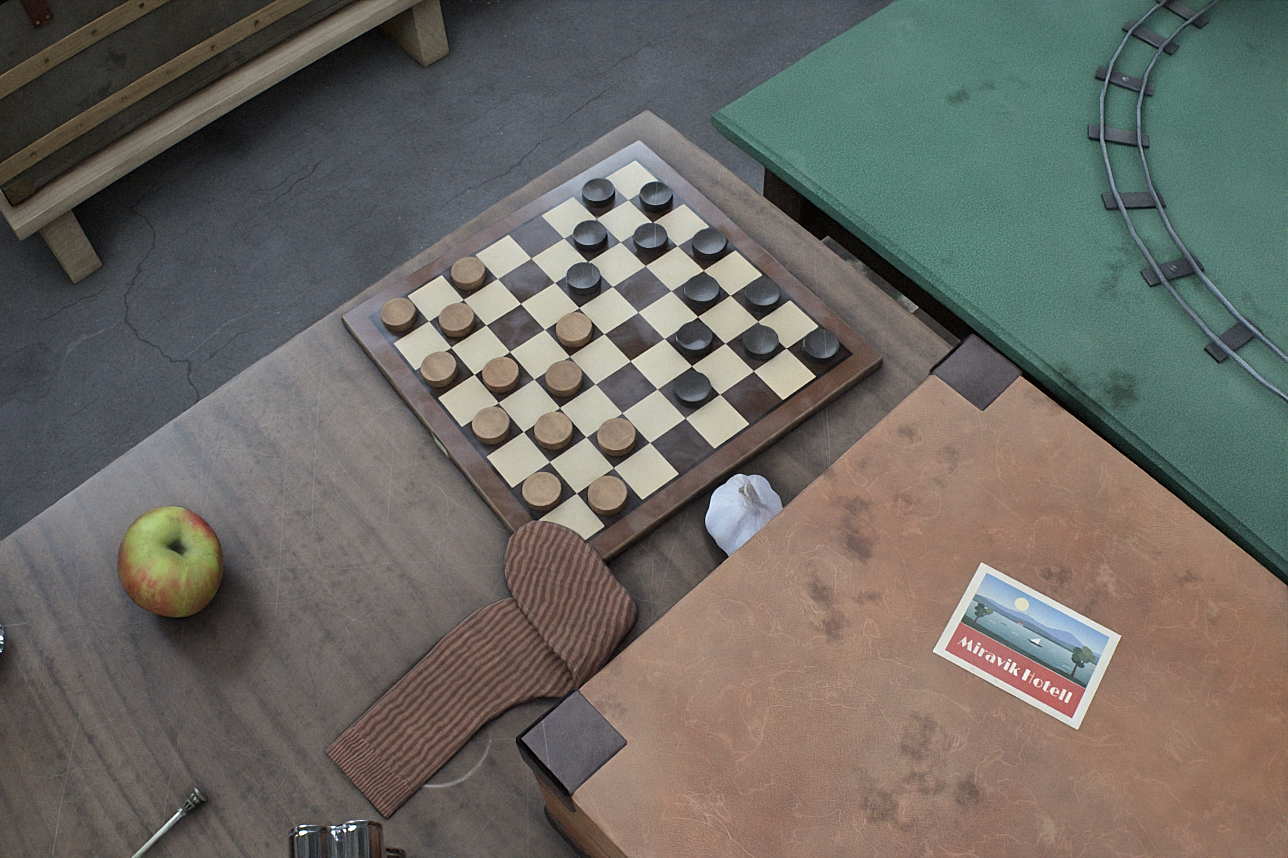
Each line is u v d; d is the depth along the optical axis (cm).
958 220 102.1
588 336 91.9
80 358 191.0
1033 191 103.8
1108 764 58.5
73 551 85.2
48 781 75.7
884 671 61.8
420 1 209.8
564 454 87.0
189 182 211.9
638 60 224.2
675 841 57.4
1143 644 61.9
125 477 88.6
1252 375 92.0
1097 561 64.6
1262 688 60.1
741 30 228.1
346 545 84.9
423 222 203.8
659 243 96.3
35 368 190.3
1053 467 68.0
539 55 226.1
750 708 61.0
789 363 90.6
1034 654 61.9
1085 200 103.1
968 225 101.8
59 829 73.9
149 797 75.1
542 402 89.5
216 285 198.2
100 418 184.3
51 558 84.9
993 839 56.8
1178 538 65.2
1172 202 102.8
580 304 94.3
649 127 106.4
